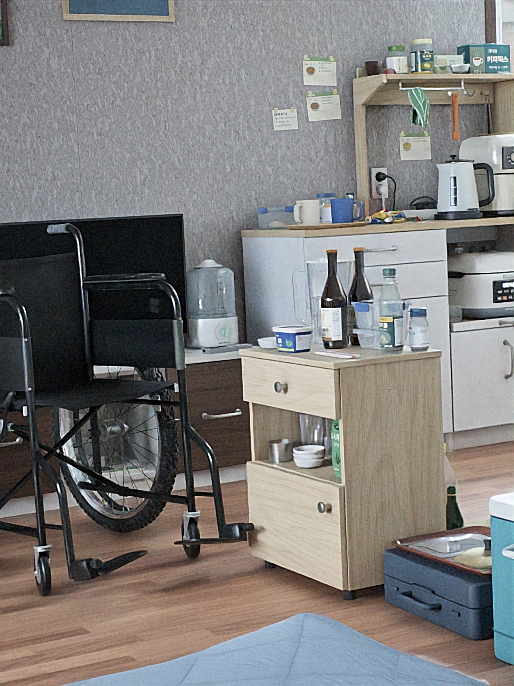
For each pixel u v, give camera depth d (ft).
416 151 18.875
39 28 16.257
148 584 12.221
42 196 16.402
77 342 13.873
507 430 18.157
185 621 11.107
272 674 4.184
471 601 10.286
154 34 16.950
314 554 11.680
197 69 17.253
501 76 18.572
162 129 17.079
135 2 16.767
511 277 17.915
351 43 18.286
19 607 11.714
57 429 14.748
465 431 17.833
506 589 9.725
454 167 17.713
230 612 11.289
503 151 17.958
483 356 17.695
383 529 11.502
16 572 12.833
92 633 10.914
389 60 18.124
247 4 17.525
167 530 14.170
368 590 11.725
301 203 16.563
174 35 17.076
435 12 18.886
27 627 11.151
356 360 11.258
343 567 11.346
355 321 12.266
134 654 10.363
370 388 11.353
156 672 4.405
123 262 16.033
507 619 9.745
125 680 4.349
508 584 9.701
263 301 17.308
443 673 4.154
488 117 19.396
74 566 11.491
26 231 15.455
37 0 16.224
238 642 4.622
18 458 15.047
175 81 17.122
